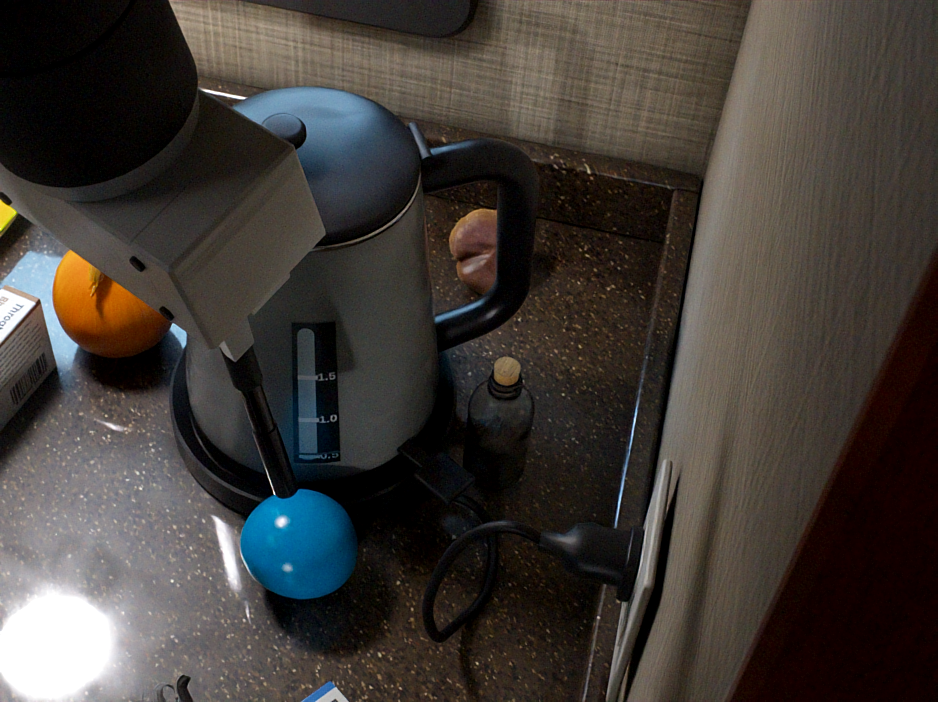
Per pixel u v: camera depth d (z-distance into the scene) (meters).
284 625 0.810
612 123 0.975
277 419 0.797
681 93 0.942
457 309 0.880
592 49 0.931
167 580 0.823
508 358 0.815
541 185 1.005
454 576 0.837
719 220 0.746
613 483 0.887
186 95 0.467
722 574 0.411
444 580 0.835
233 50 1.000
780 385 0.373
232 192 0.469
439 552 0.847
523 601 0.830
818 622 0.291
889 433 0.242
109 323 0.872
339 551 0.787
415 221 0.748
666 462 0.644
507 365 0.811
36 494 0.854
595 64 0.940
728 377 0.518
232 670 0.790
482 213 0.967
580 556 0.643
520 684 0.796
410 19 0.935
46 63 0.417
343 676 0.792
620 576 0.641
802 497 0.302
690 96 0.943
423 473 0.833
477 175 0.771
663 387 0.865
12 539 0.834
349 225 0.709
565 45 0.934
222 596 0.819
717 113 0.948
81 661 0.787
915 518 0.258
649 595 0.607
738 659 0.344
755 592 0.339
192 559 0.833
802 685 0.312
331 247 0.710
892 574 0.273
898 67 0.297
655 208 0.998
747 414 0.434
